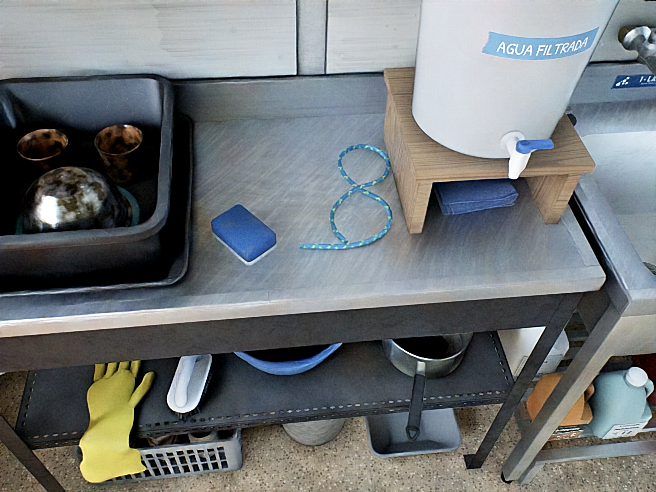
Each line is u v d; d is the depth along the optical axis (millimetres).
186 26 1120
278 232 1089
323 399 1387
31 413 1345
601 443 1794
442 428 1753
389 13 1146
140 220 1052
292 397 1388
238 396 1385
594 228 1112
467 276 1031
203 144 1237
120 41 1128
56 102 1125
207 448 1587
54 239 861
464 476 1716
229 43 1155
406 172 1081
